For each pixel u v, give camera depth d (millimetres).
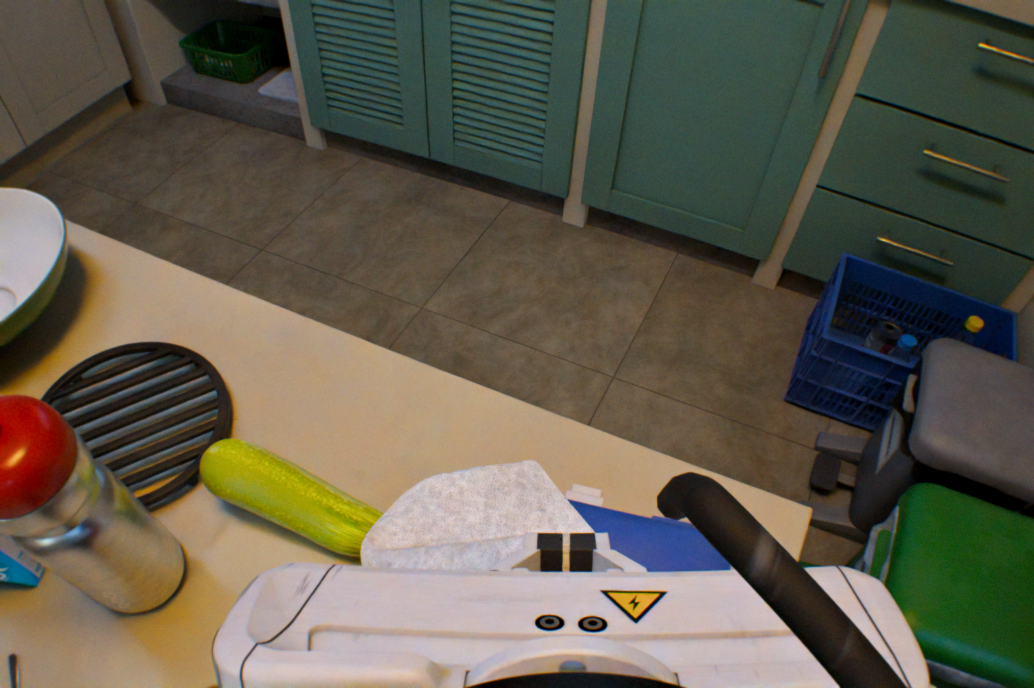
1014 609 819
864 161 1354
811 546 1292
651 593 212
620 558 251
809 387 1450
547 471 572
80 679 440
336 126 1928
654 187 1648
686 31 1324
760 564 77
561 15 1402
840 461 1367
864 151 1338
